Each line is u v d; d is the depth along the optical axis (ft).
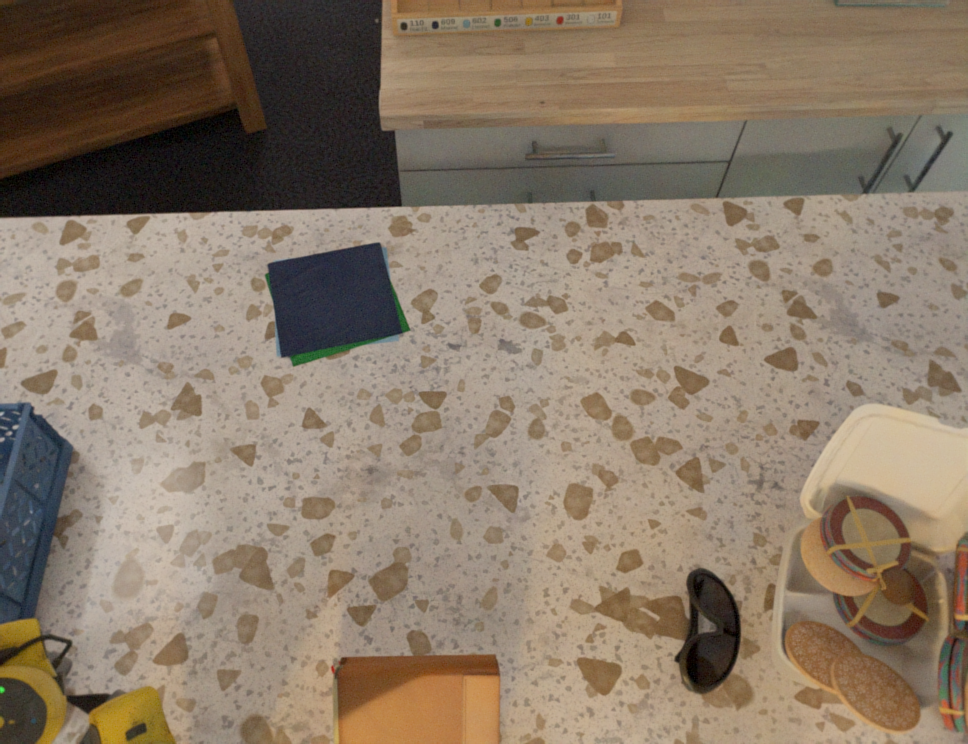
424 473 3.594
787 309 4.041
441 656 2.847
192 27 7.408
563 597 3.310
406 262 4.203
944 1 5.126
